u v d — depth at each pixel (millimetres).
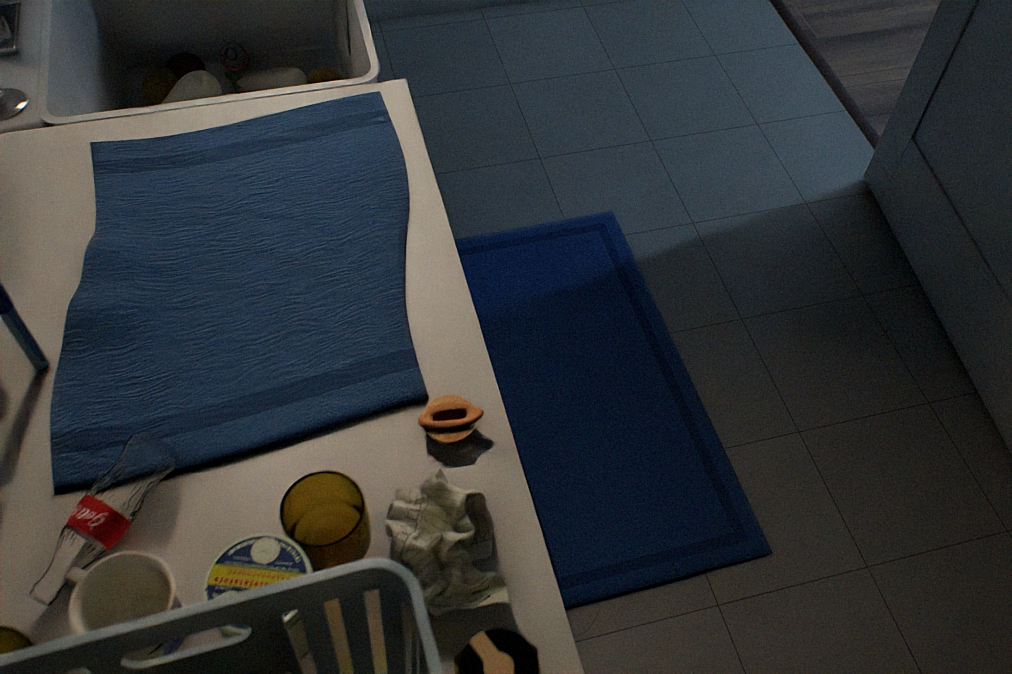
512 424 2049
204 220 1148
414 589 653
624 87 2767
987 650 1798
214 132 1240
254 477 947
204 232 1136
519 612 874
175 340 1039
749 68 2844
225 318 1060
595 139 2626
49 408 986
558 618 872
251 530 913
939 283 2251
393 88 1318
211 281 1091
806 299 2306
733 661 1767
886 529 1942
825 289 2328
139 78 1853
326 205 1171
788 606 1835
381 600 702
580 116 2682
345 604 694
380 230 1147
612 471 1993
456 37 2880
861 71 2857
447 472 959
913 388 2159
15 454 952
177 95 1683
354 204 1173
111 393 993
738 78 2813
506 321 2222
